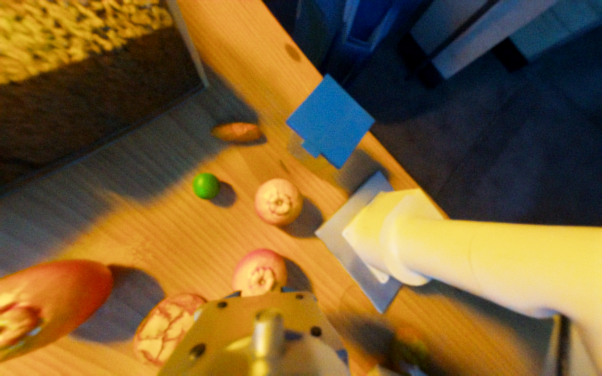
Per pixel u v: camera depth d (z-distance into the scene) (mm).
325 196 353
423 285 387
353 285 344
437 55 1484
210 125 311
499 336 418
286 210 253
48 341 199
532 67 2054
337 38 853
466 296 411
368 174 387
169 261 271
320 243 337
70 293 199
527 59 1852
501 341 417
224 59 333
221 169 306
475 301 416
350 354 326
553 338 928
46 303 190
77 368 240
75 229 252
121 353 250
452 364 378
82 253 250
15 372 231
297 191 275
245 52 346
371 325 344
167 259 271
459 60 1429
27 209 245
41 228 246
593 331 137
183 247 278
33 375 233
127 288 256
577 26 1644
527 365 424
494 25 1245
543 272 146
